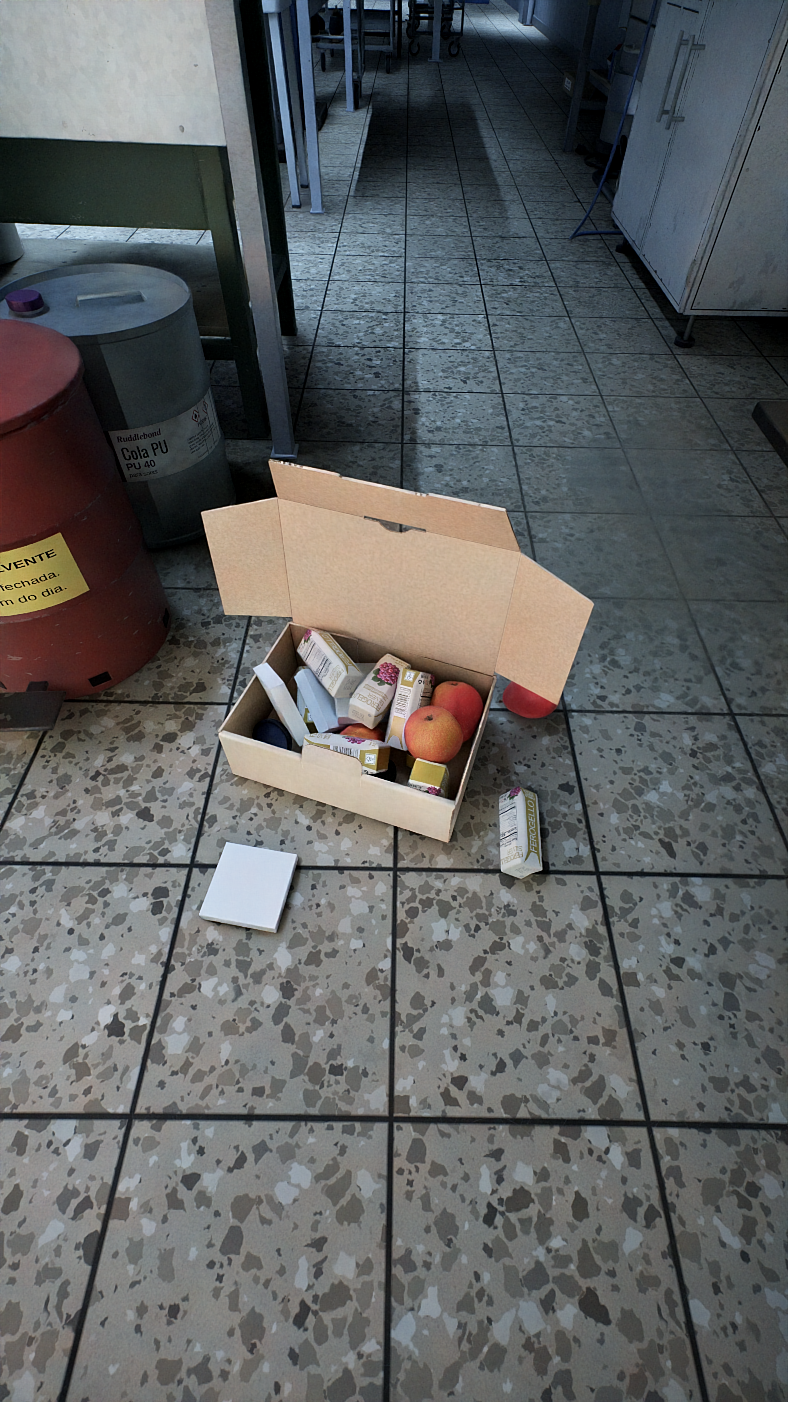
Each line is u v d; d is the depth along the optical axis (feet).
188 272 4.630
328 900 2.348
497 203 8.469
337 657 2.556
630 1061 2.034
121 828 2.518
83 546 2.459
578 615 2.179
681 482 4.219
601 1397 1.573
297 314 5.918
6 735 2.794
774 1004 2.153
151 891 2.357
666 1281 1.708
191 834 2.507
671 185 5.526
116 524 2.596
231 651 3.148
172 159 3.370
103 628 2.740
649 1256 1.738
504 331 5.768
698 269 5.076
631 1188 1.830
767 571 3.638
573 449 4.465
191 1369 1.588
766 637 3.291
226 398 4.838
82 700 2.929
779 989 2.185
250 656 3.129
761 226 4.832
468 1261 1.723
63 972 2.170
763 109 4.315
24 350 2.227
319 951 2.230
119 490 2.627
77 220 3.591
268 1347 1.614
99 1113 1.917
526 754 2.787
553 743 2.829
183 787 2.644
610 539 3.800
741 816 2.612
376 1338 1.627
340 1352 1.611
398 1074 1.996
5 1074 1.977
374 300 6.184
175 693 2.967
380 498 2.095
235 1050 2.030
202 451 3.441
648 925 2.315
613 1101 1.964
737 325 5.954
